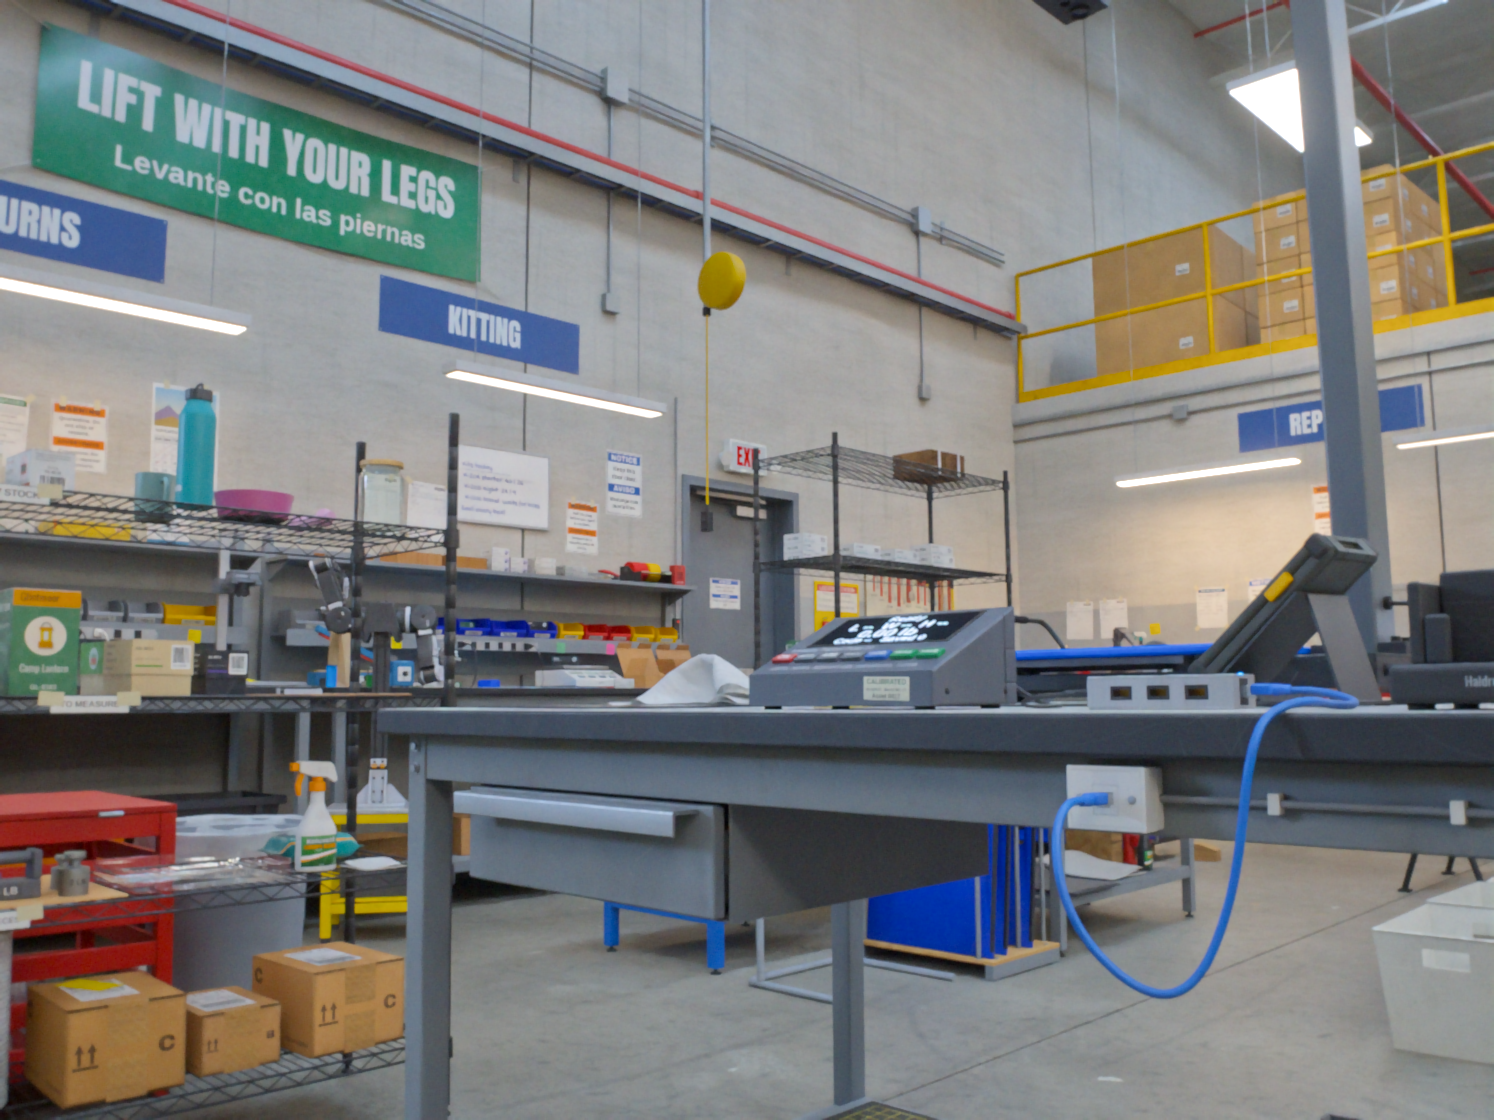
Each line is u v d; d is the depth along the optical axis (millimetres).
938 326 9146
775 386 7812
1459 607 792
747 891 1181
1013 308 9918
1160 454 8868
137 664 2238
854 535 8246
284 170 5550
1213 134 13150
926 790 998
